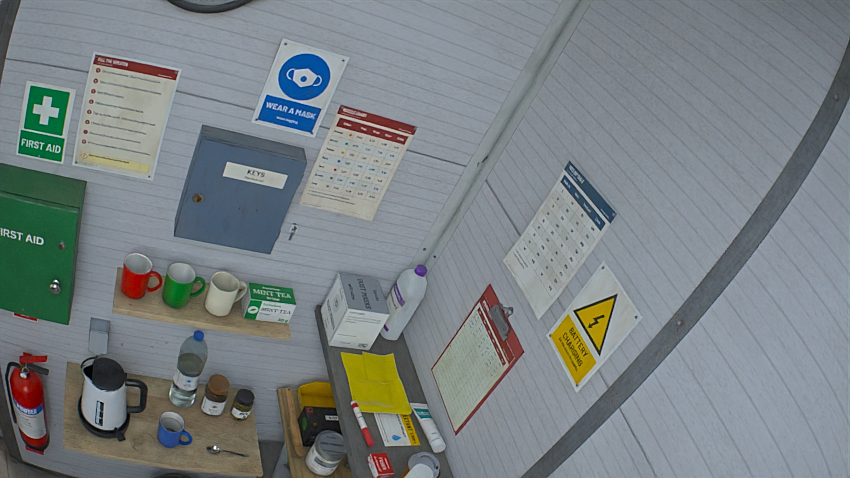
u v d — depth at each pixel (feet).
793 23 2.800
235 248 5.320
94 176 4.436
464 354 5.173
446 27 4.519
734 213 3.129
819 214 2.605
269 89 4.441
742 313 2.969
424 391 5.648
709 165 3.337
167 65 4.068
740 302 2.995
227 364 6.259
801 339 2.587
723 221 3.191
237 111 4.492
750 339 2.886
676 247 3.473
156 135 4.389
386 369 5.646
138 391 5.827
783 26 2.876
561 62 4.738
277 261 5.549
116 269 5.077
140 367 5.946
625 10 4.149
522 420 4.389
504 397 4.626
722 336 3.058
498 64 4.851
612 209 3.994
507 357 4.663
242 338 6.067
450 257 5.686
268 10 4.048
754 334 2.870
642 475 3.316
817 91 2.654
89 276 5.030
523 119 5.068
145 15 3.765
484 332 4.984
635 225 3.799
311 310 6.072
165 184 4.701
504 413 4.586
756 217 2.978
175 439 5.423
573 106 4.530
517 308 4.703
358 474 4.578
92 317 5.328
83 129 4.135
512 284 4.814
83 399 5.044
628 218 3.863
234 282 5.260
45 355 5.092
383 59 4.559
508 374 4.641
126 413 5.355
